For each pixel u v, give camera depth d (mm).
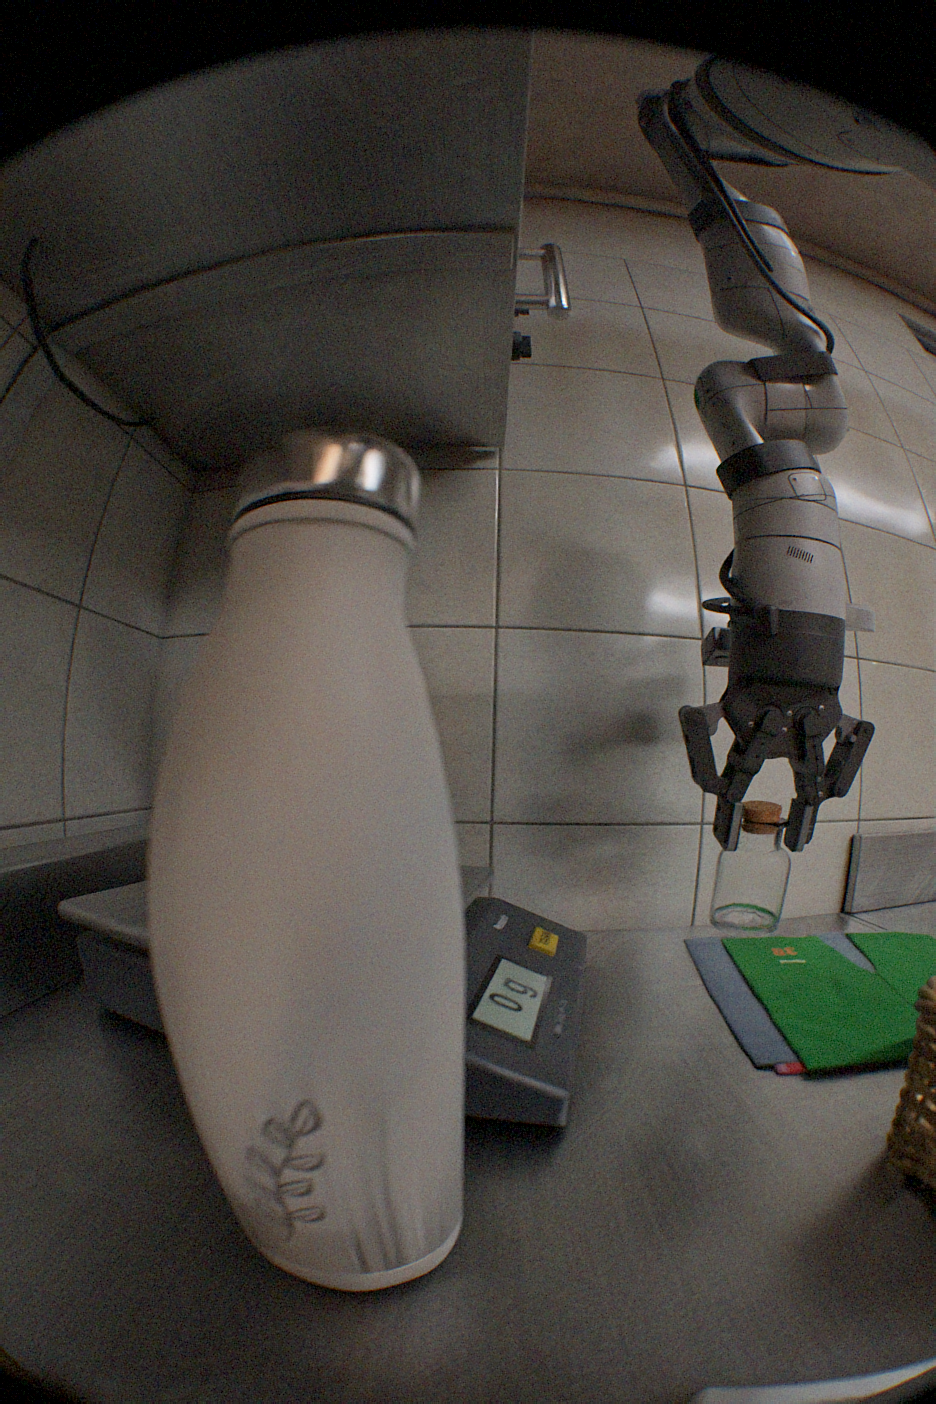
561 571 471
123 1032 213
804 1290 56
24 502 236
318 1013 73
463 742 472
